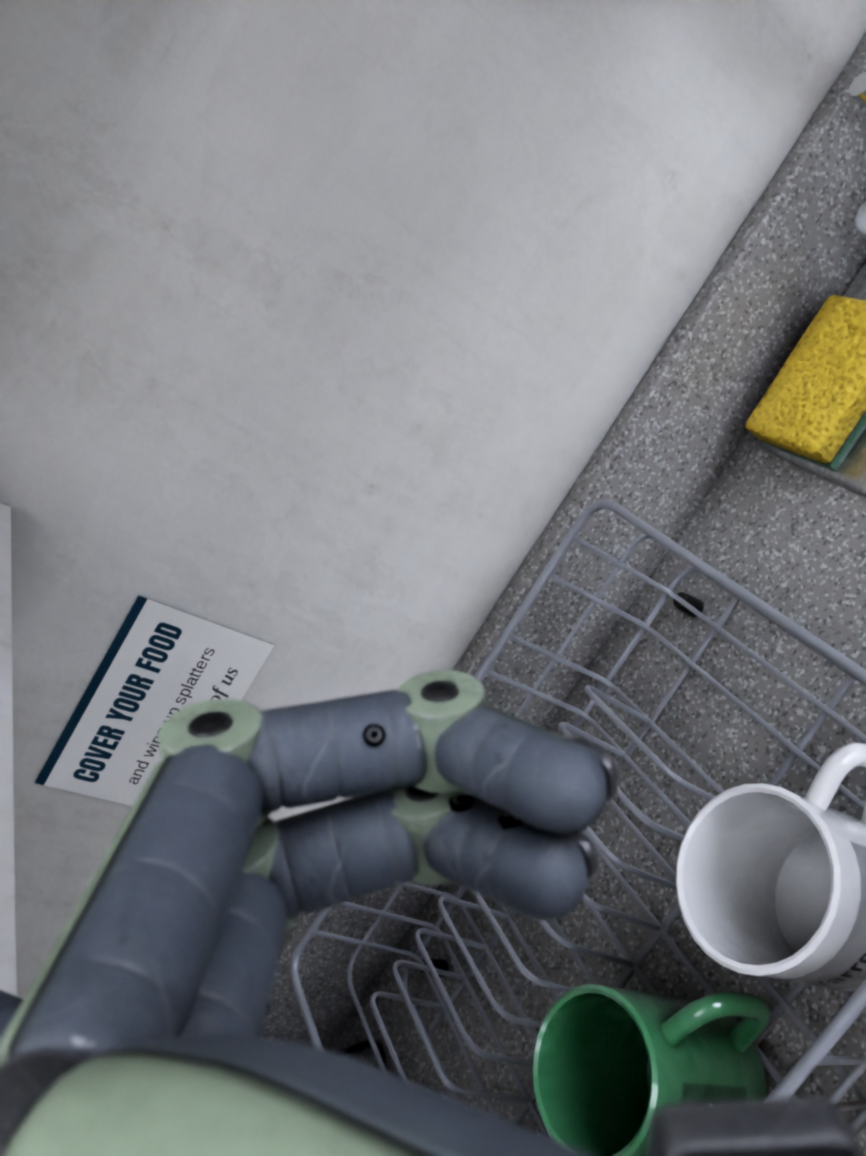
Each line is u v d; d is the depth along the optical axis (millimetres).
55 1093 80
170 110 463
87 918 105
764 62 579
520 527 663
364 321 551
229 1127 68
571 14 519
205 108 469
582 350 619
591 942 626
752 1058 476
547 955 651
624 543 681
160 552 564
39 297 477
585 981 618
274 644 625
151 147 467
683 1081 434
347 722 142
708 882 471
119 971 98
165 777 129
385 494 608
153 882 110
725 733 604
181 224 488
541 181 556
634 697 676
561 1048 490
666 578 694
